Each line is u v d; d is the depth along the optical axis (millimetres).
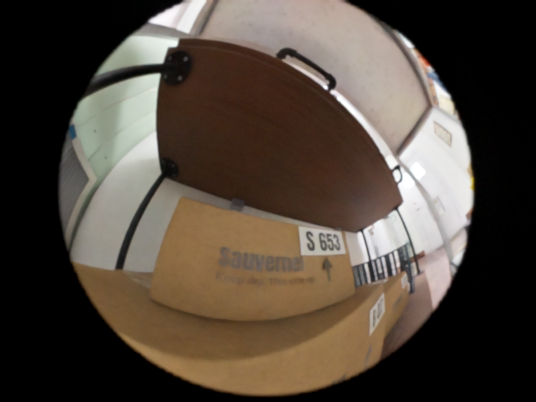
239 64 129
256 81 155
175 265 57
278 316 58
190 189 368
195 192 372
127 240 134
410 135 281
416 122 220
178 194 335
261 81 155
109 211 160
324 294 78
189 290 51
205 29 103
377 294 63
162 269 51
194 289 53
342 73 215
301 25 107
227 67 131
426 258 528
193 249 70
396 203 417
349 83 235
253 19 98
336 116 191
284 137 241
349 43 117
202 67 123
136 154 306
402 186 1630
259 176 327
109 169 193
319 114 195
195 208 90
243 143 254
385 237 1107
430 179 915
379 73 159
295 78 147
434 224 682
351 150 246
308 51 182
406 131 282
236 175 326
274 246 95
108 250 110
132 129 254
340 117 191
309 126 217
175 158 278
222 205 395
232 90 167
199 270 63
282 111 198
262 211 459
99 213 128
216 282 62
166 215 278
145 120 308
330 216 486
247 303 59
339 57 173
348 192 364
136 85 147
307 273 88
